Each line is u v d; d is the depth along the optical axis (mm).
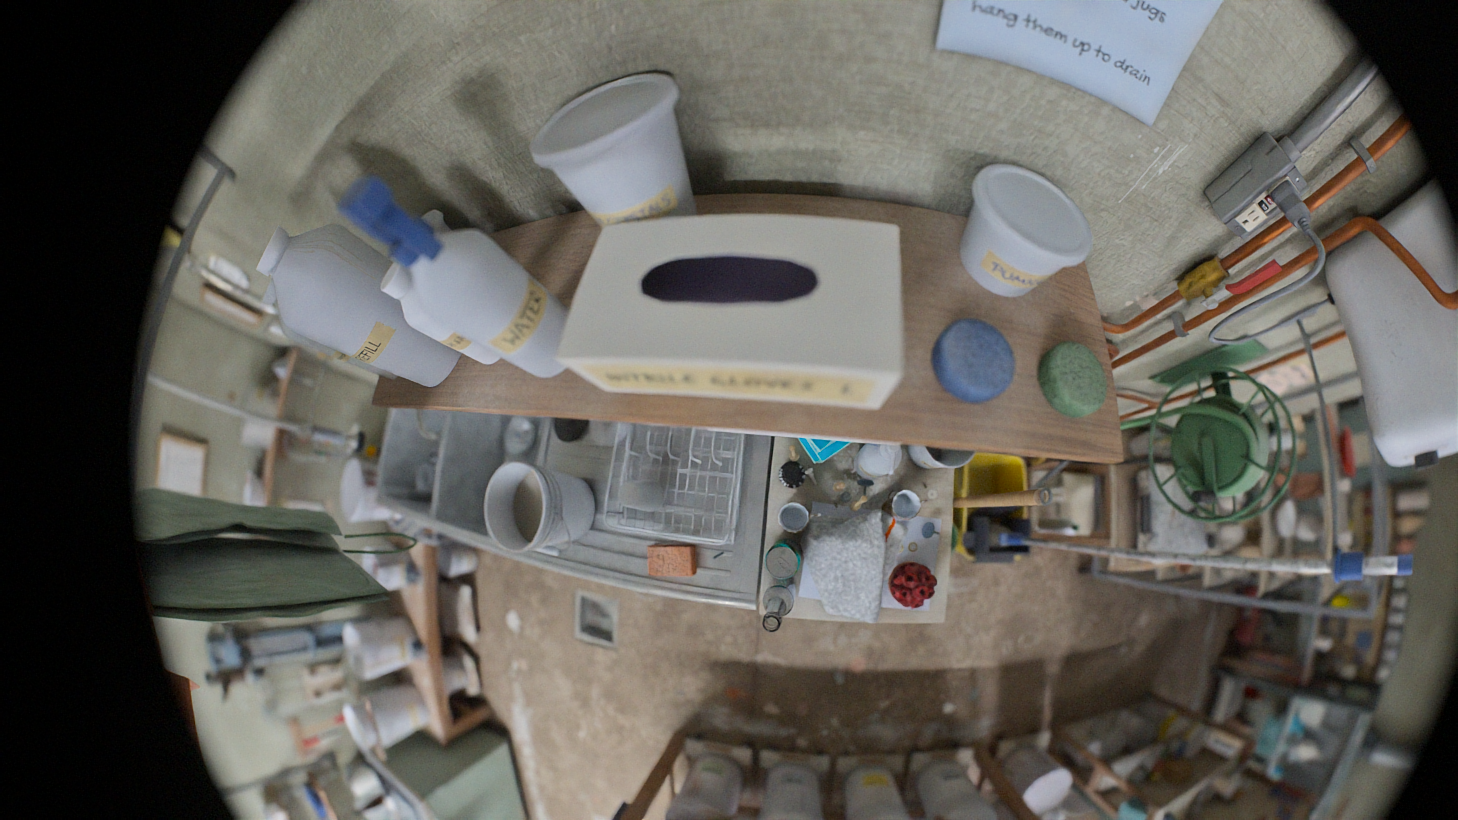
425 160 156
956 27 114
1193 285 240
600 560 695
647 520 708
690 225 207
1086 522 1334
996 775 1069
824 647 1464
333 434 347
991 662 1442
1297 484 521
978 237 238
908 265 281
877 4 111
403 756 617
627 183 180
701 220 208
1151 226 223
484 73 105
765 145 242
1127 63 88
